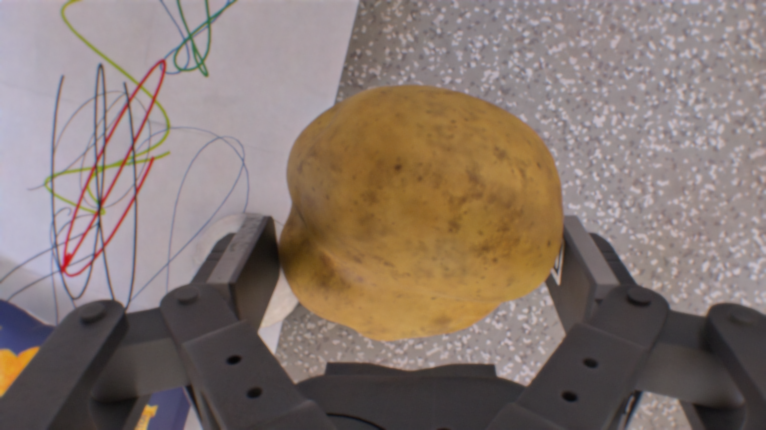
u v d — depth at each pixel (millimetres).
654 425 288
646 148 276
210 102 296
